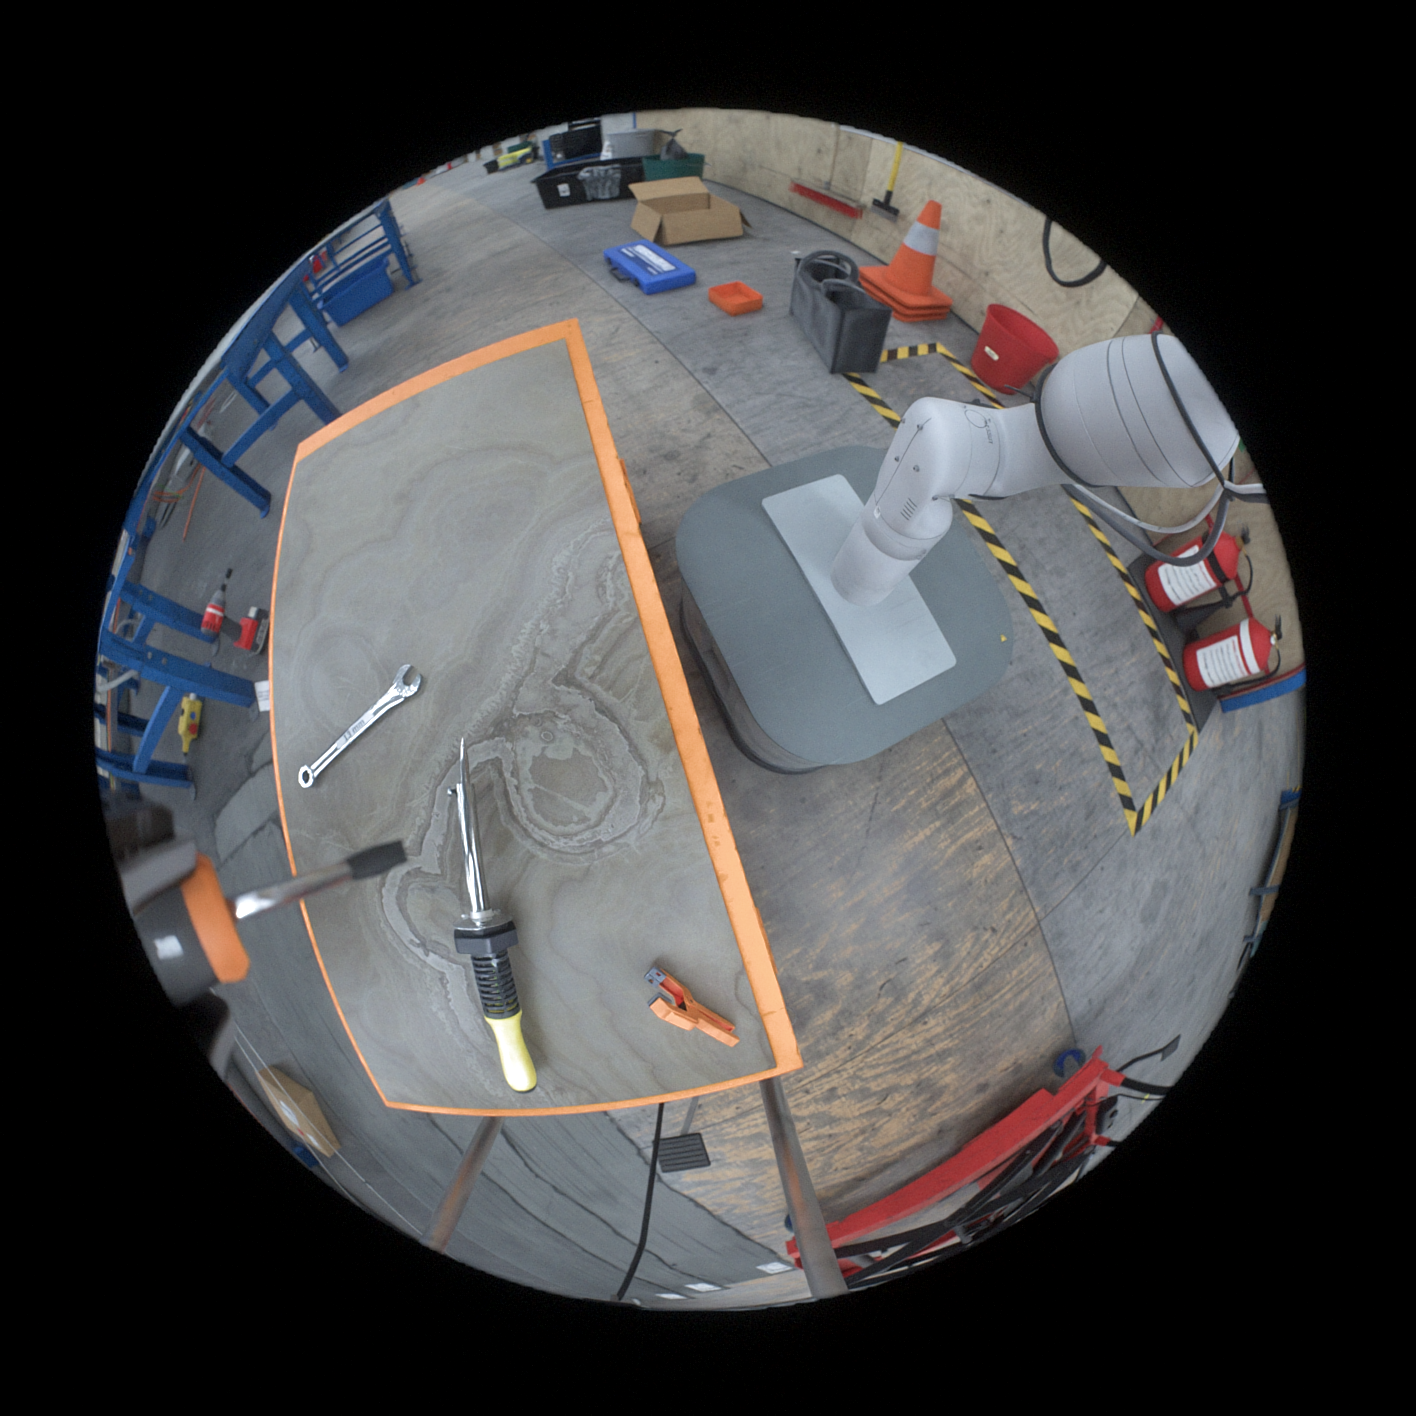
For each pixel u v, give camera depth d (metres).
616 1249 0.629
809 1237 0.178
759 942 0.330
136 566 0.961
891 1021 0.785
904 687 0.589
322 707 0.359
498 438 0.407
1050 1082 0.723
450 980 0.319
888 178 0.744
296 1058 0.717
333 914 0.325
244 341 0.340
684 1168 0.494
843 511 0.635
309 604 0.378
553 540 0.384
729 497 0.649
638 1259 0.180
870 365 1.036
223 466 0.741
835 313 0.861
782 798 0.868
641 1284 0.563
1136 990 0.756
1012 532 0.975
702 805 0.348
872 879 0.840
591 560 0.380
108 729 0.489
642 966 0.324
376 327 1.178
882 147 0.528
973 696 0.597
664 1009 0.268
